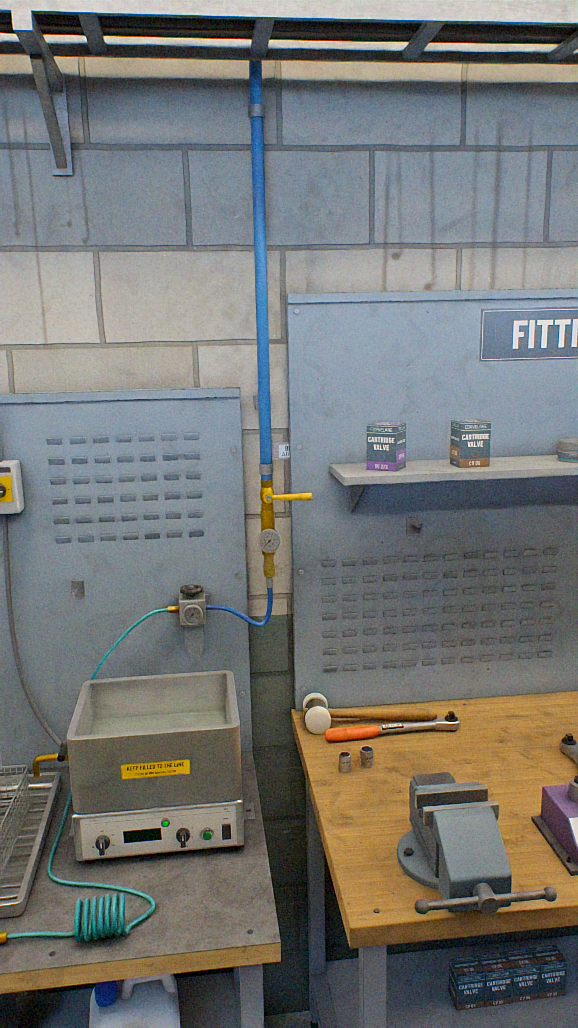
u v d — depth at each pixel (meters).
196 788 1.532
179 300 1.715
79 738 1.484
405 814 1.521
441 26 1.399
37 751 1.886
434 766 1.687
